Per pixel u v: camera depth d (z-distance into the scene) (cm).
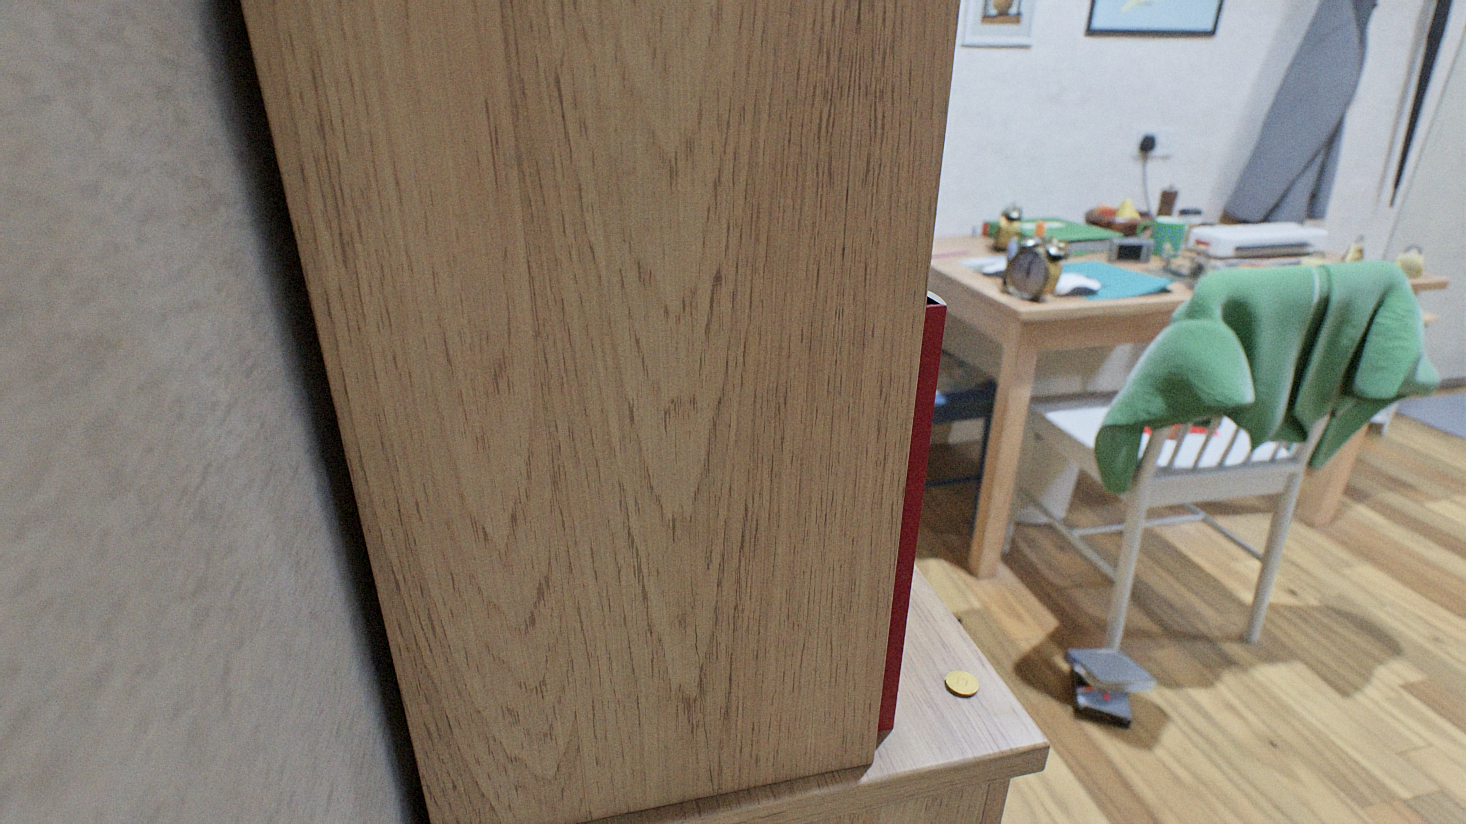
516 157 29.8
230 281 27.1
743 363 35.6
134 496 19.9
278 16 26.2
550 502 36.2
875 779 48.4
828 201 33.4
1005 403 177.2
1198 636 177.7
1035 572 199.9
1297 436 146.6
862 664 45.4
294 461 31.7
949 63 32.2
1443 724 154.1
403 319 31.2
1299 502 232.7
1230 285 131.1
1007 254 176.1
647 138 30.6
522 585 37.7
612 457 36.0
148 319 21.4
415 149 28.8
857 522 41.0
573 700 41.4
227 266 27.0
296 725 29.3
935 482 201.6
